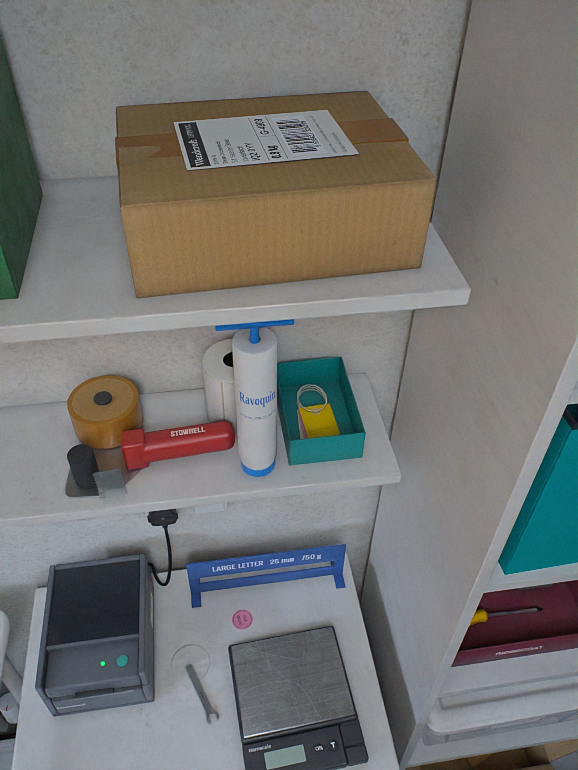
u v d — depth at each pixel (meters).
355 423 0.894
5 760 1.538
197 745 1.043
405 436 1.003
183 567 1.304
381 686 1.337
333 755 1.016
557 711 1.181
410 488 1.002
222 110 0.638
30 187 0.642
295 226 0.547
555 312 0.543
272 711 1.051
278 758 1.011
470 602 0.811
